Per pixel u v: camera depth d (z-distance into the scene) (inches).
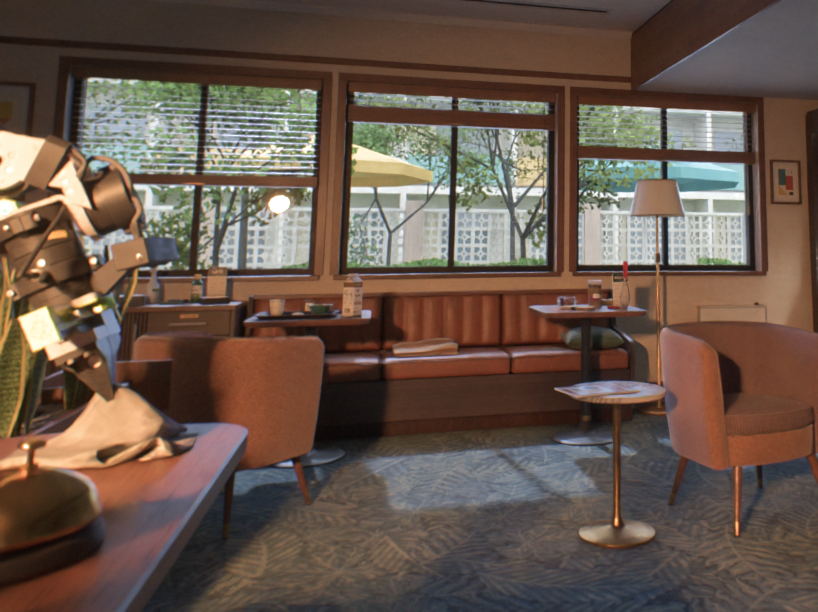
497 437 188.48
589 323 190.51
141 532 22.22
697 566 112.43
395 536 124.37
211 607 100.79
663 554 116.76
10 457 29.04
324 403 186.37
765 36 180.86
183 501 24.84
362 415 188.22
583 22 231.85
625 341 210.84
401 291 216.33
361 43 221.53
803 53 196.60
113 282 31.84
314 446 178.80
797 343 144.14
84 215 31.28
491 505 138.93
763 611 98.68
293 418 133.84
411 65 223.57
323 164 214.45
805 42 186.26
